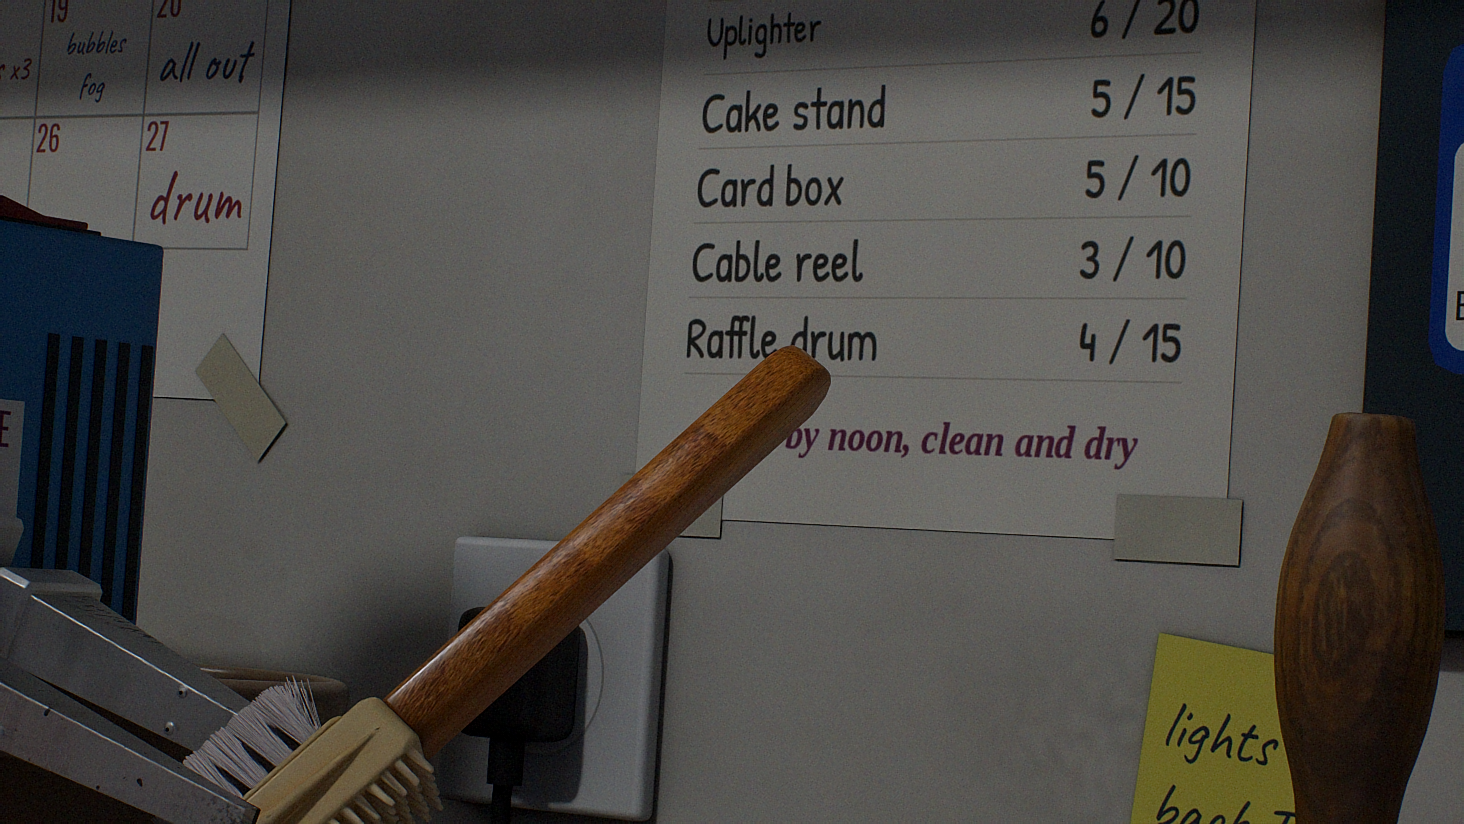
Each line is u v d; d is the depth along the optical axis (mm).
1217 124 1003
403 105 1194
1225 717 985
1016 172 1043
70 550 1030
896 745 1053
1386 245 955
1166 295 1009
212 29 1251
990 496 1039
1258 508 986
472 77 1176
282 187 1225
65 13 1298
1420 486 554
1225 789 984
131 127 1272
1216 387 997
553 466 1141
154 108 1266
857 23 1082
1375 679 545
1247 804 979
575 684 1111
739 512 1094
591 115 1143
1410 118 954
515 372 1154
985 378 1044
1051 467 1027
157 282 1054
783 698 1079
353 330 1199
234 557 1224
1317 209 983
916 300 1061
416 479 1176
